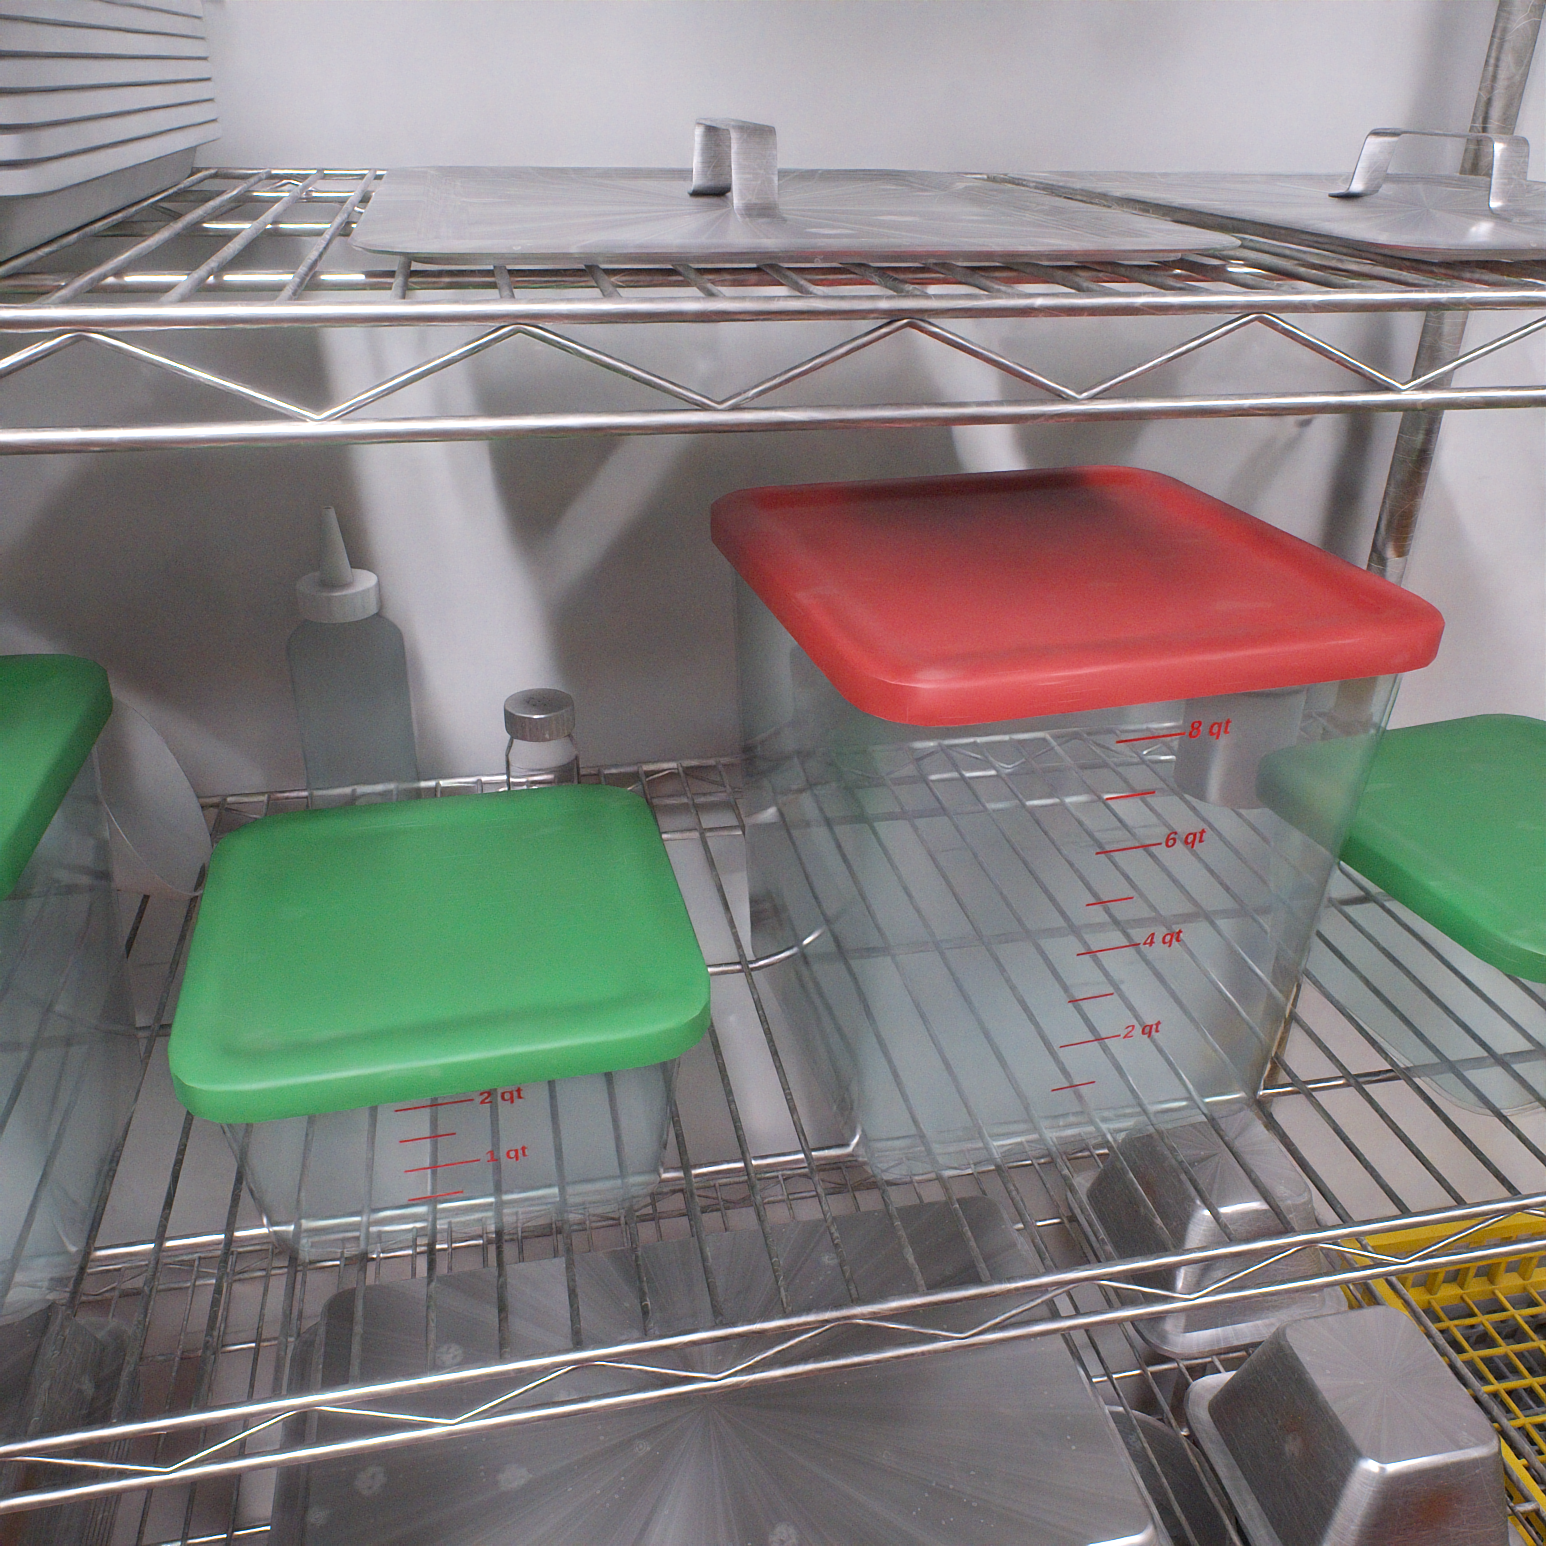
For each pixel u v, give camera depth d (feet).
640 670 2.907
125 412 2.461
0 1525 2.329
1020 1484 2.546
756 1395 2.706
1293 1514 2.623
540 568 2.758
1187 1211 3.051
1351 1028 3.882
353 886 1.840
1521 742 2.315
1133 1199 3.254
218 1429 3.672
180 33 1.694
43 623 2.601
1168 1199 3.121
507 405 2.596
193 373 1.009
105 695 1.728
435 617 2.759
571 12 2.319
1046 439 2.860
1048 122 2.566
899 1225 1.760
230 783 2.830
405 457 2.601
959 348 1.125
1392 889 1.940
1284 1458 2.664
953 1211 1.786
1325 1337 2.720
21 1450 1.457
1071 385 2.816
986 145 2.562
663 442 2.692
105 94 1.301
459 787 2.944
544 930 1.755
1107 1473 2.569
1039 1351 2.812
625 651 2.880
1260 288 1.224
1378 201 1.957
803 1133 1.910
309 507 2.606
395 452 2.593
